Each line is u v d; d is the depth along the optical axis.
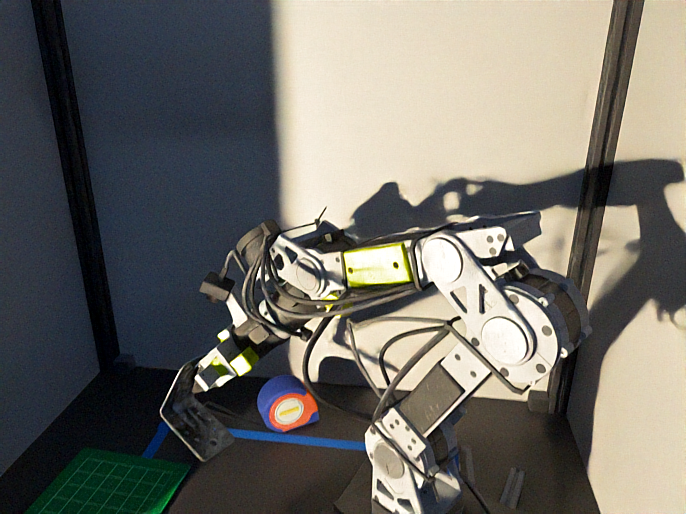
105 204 0.968
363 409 0.966
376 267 0.548
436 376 0.533
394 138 0.851
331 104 0.846
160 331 1.051
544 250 0.882
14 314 0.831
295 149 0.881
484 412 0.959
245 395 1.003
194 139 0.900
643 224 0.674
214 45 0.840
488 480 0.816
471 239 0.469
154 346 1.066
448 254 0.478
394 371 1.007
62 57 0.860
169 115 0.891
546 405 0.953
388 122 0.844
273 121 0.869
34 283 0.871
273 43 0.826
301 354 1.023
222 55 0.843
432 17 0.781
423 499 0.639
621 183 0.756
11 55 0.795
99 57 0.873
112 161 0.935
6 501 0.779
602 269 0.812
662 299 0.611
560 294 0.465
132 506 0.767
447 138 0.840
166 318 1.038
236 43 0.834
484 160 0.844
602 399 0.780
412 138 0.847
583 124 0.804
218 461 0.851
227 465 0.843
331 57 0.821
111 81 0.884
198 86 0.866
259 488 0.801
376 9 0.788
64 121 0.889
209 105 0.875
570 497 0.787
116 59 0.870
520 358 0.456
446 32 0.785
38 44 0.849
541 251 0.883
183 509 0.767
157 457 0.859
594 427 0.807
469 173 0.854
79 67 0.883
